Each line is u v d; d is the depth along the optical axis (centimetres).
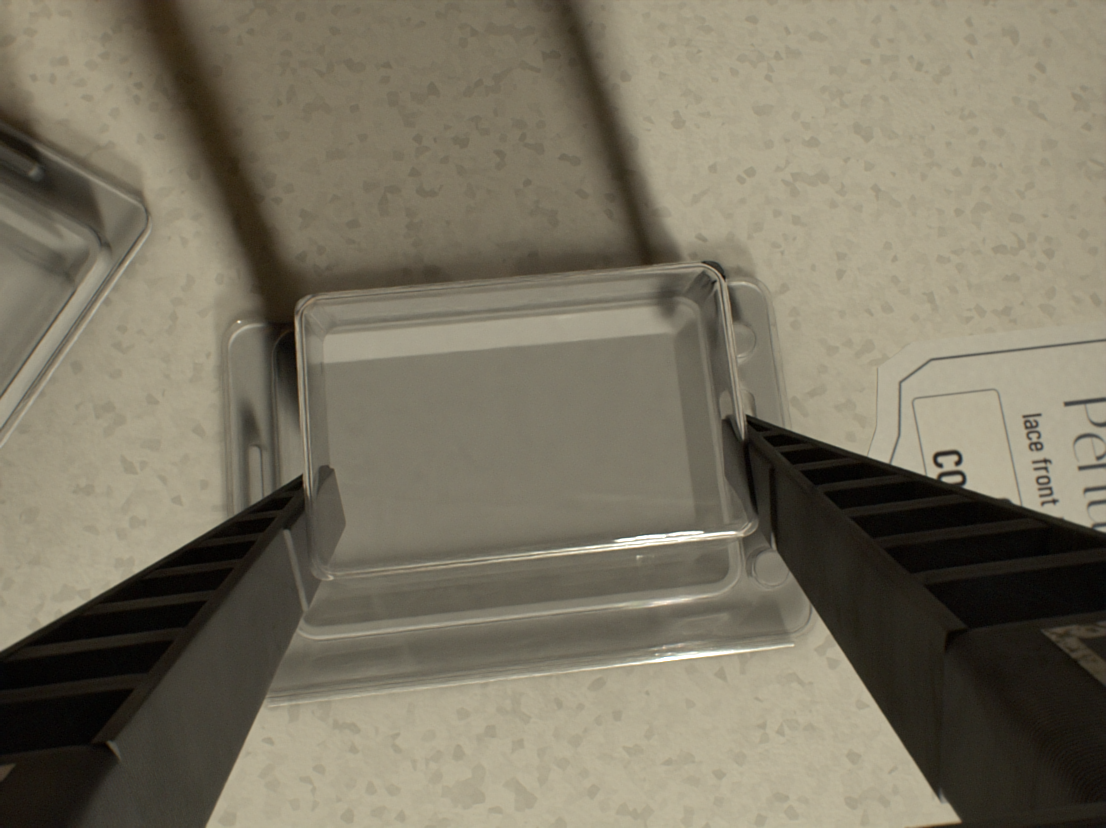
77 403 18.1
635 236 19.4
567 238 19.3
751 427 15.5
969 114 20.3
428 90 19.7
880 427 18.8
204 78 19.5
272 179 19.2
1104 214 20.0
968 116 20.3
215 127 19.3
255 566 11.9
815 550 11.8
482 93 19.8
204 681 9.9
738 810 17.4
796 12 20.5
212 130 19.3
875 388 19.0
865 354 19.2
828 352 19.1
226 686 10.4
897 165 20.0
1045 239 19.8
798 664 17.9
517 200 19.4
